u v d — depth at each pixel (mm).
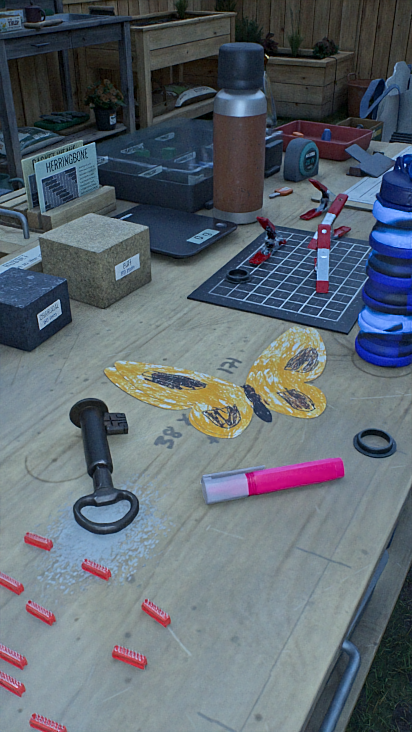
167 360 752
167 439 631
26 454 614
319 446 622
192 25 4811
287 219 1138
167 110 4987
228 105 1016
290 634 452
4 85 3458
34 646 445
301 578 492
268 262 975
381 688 1312
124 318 838
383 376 722
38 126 4304
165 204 1176
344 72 5668
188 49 4847
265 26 6018
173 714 405
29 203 1070
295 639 449
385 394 693
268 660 436
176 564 504
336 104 5703
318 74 5301
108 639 450
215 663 434
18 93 4372
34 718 397
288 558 508
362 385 707
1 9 3846
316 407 673
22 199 1112
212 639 449
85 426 608
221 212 1114
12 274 809
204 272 955
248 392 696
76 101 4871
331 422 653
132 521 536
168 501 561
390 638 1404
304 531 531
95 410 624
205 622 460
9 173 3721
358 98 5517
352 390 699
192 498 564
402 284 677
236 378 720
